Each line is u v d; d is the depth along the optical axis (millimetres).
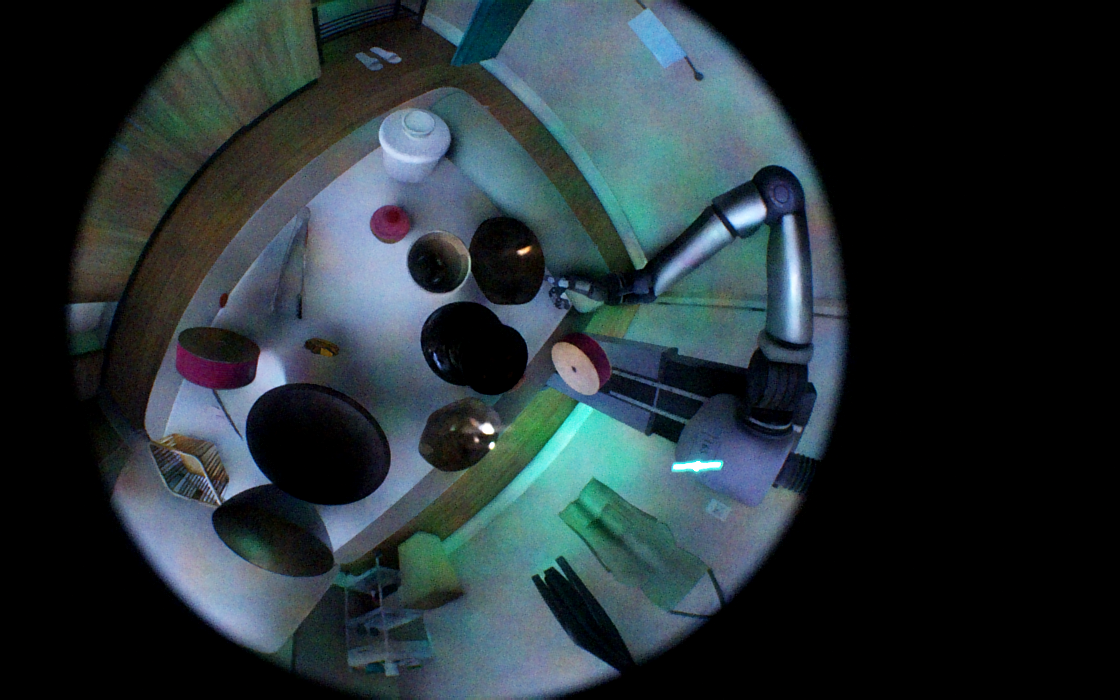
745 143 327
